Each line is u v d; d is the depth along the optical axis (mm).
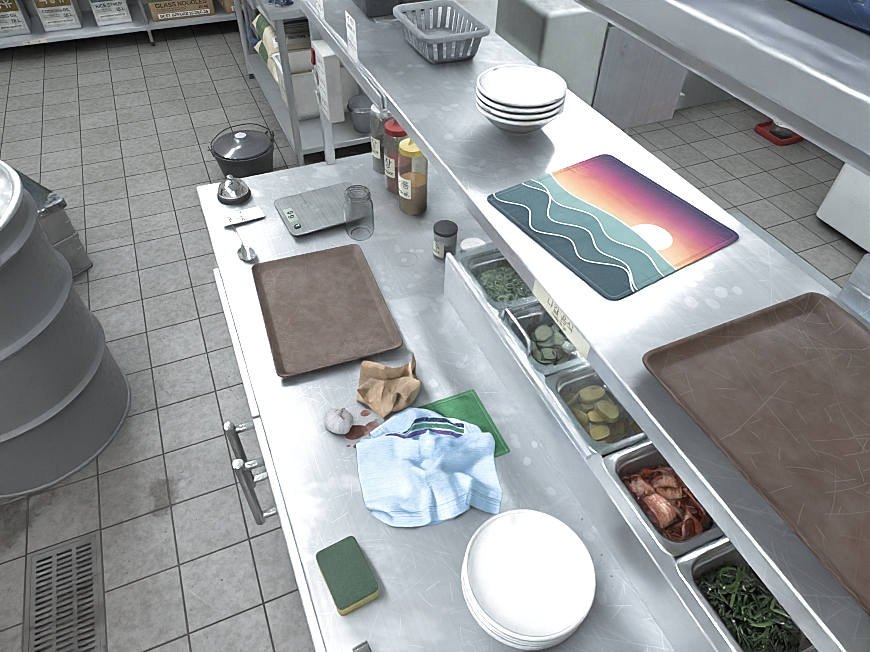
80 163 3295
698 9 414
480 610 830
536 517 934
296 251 1466
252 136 3043
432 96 1066
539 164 914
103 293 2582
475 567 884
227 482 1970
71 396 1841
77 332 1844
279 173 1707
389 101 1061
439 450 1068
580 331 672
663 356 631
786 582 482
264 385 1177
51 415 1797
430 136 967
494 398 1166
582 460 961
